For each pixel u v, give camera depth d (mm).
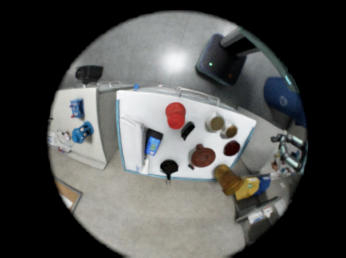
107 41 690
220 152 491
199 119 395
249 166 936
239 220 415
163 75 1080
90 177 473
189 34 774
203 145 462
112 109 588
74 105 314
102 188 453
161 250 257
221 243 301
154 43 832
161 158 494
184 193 597
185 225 402
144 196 513
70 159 495
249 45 426
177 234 349
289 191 632
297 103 547
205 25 677
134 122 299
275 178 823
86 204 318
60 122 401
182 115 278
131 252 209
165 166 513
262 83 1072
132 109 361
